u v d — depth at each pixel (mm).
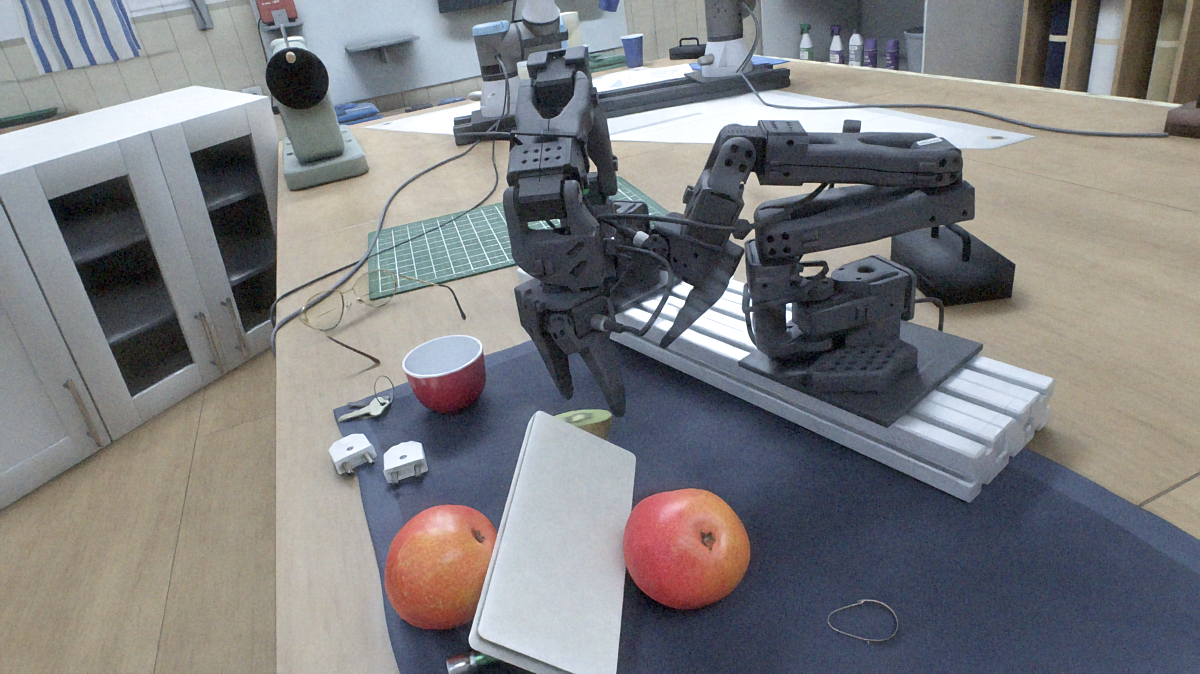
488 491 565
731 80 1767
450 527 419
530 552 422
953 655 385
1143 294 684
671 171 1278
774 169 474
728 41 1755
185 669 1227
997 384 523
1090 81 3078
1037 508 467
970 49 3335
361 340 845
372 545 531
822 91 1690
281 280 1070
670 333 557
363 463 620
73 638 1326
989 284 707
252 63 3408
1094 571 418
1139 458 494
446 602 407
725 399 630
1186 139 1052
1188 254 741
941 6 3181
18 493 1761
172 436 1933
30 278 1670
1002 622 398
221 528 1555
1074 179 973
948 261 727
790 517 494
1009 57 3442
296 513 576
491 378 721
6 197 1586
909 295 541
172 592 1400
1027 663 374
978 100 1418
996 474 495
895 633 399
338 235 1228
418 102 3761
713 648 411
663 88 1784
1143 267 731
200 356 2131
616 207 700
